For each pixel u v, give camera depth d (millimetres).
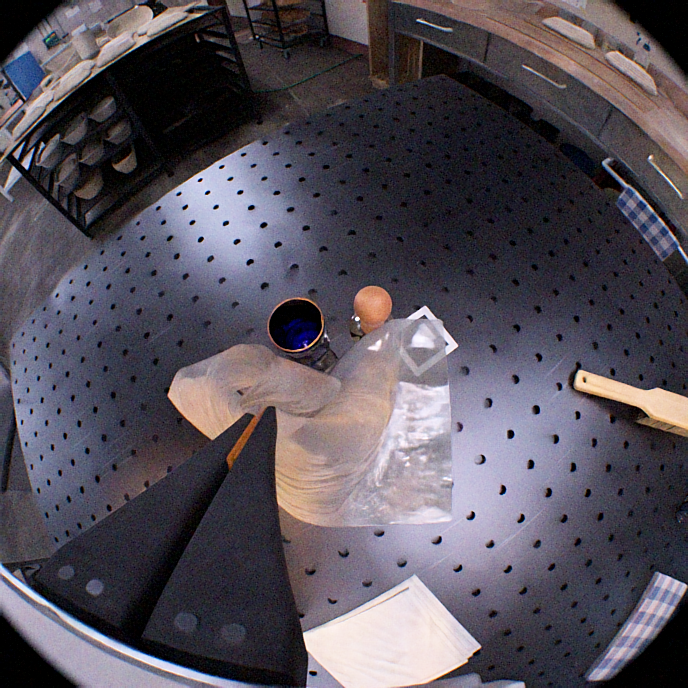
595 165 1118
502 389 376
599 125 583
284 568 53
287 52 1982
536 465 339
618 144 567
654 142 443
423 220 466
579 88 549
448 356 397
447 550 319
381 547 330
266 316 437
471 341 400
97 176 1394
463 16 630
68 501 369
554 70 573
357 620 292
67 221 1696
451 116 553
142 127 1255
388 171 505
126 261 503
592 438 338
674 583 198
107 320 467
